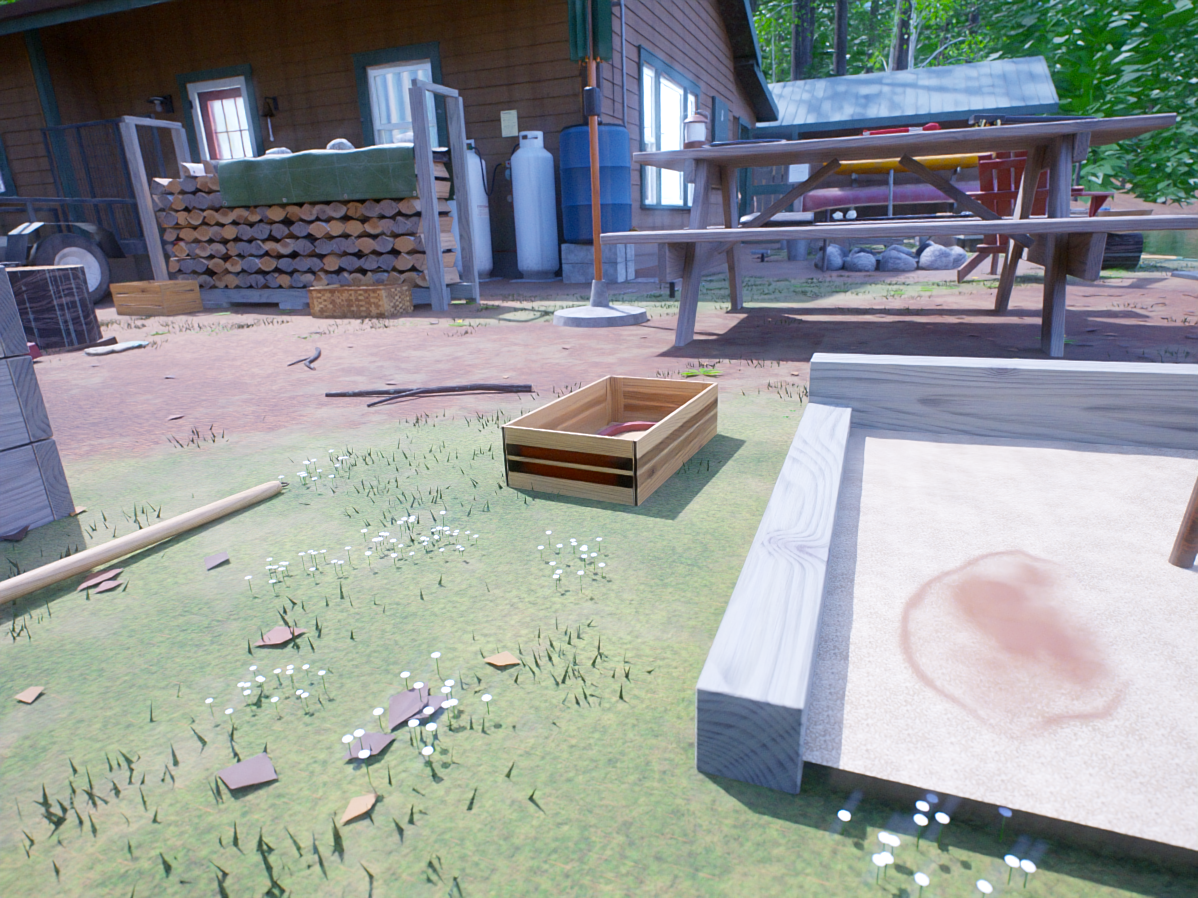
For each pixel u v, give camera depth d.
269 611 0.900
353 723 0.689
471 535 1.102
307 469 1.424
